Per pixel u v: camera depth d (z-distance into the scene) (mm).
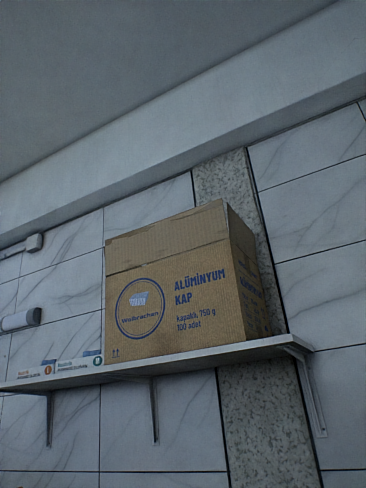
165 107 1571
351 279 1021
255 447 976
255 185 1310
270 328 1055
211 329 873
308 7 1305
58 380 1098
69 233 1770
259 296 1052
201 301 916
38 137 1795
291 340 762
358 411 892
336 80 1165
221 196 1359
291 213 1197
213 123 1380
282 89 1268
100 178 1616
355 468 851
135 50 1408
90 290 1544
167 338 926
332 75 1180
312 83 1210
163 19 1303
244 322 846
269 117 1273
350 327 975
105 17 1278
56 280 1686
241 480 961
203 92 1480
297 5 1295
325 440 904
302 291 1080
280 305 1094
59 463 1289
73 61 1427
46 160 1927
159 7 1262
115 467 1171
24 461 1375
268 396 1008
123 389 1270
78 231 1740
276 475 924
